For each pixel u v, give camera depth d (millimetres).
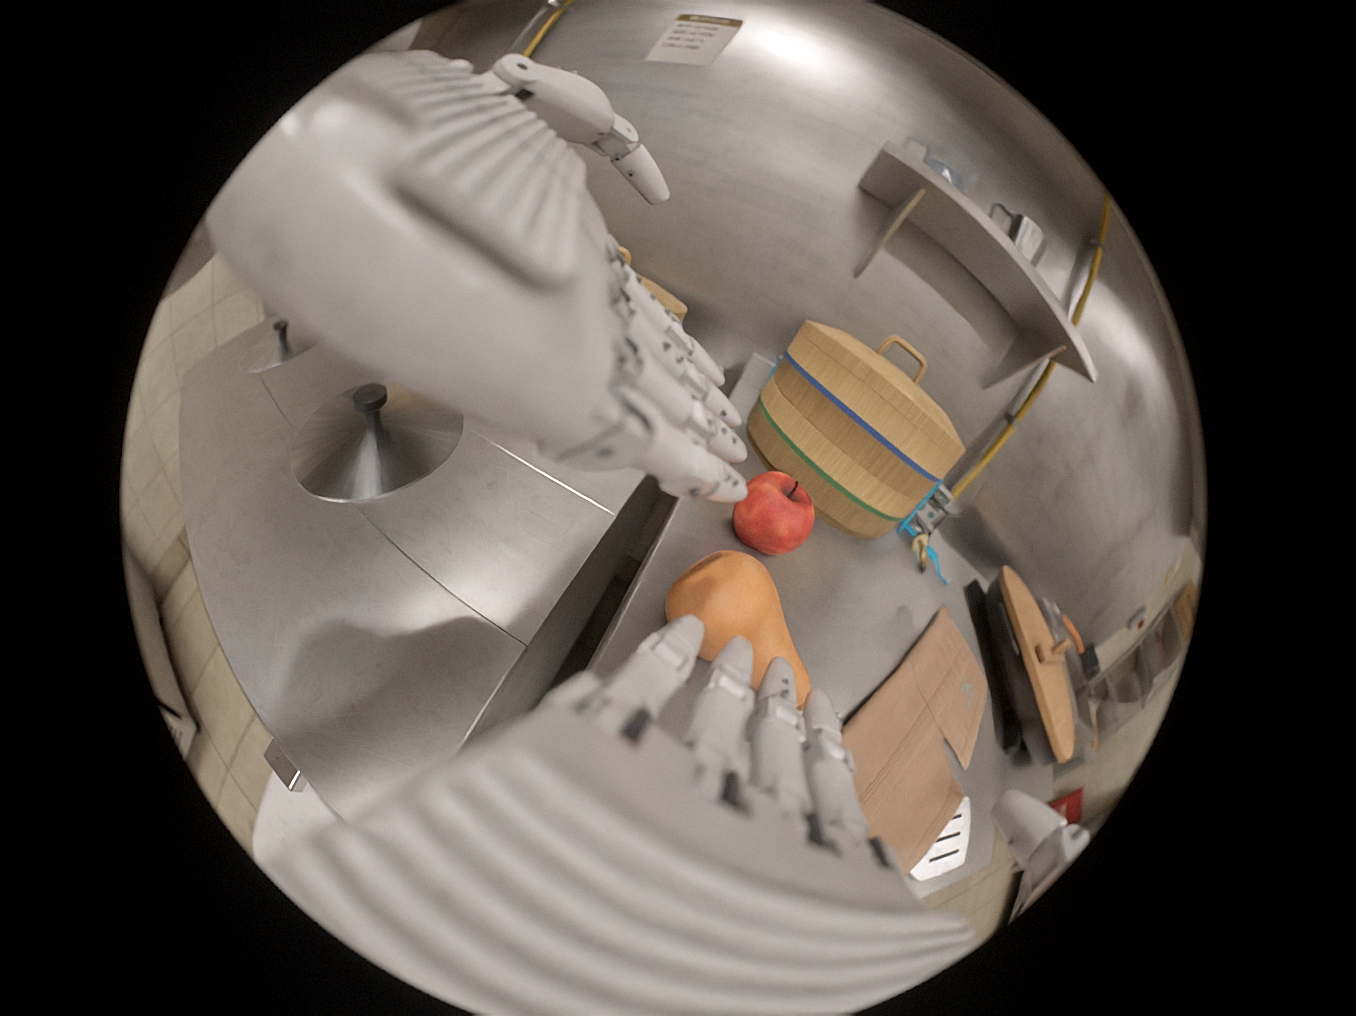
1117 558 349
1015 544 576
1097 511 373
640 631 195
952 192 175
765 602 163
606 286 56
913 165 178
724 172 403
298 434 160
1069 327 173
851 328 512
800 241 449
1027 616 378
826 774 60
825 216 401
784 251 471
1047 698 216
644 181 87
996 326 366
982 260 260
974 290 352
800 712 189
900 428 274
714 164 397
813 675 214
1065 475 413
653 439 69
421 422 228
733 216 458
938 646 288
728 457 126
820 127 278
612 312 55
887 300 452
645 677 65
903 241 369
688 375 105
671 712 164
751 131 328
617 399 53
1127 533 294
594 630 986
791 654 171
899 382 268
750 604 159
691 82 268
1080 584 489
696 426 100
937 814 125
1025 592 484
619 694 54
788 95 244
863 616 282
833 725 84
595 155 425
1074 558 477
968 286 355
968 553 658
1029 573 589
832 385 306
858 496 330
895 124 203
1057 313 178
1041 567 559
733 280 536
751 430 424
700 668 191
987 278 295
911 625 303
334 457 167
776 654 165
